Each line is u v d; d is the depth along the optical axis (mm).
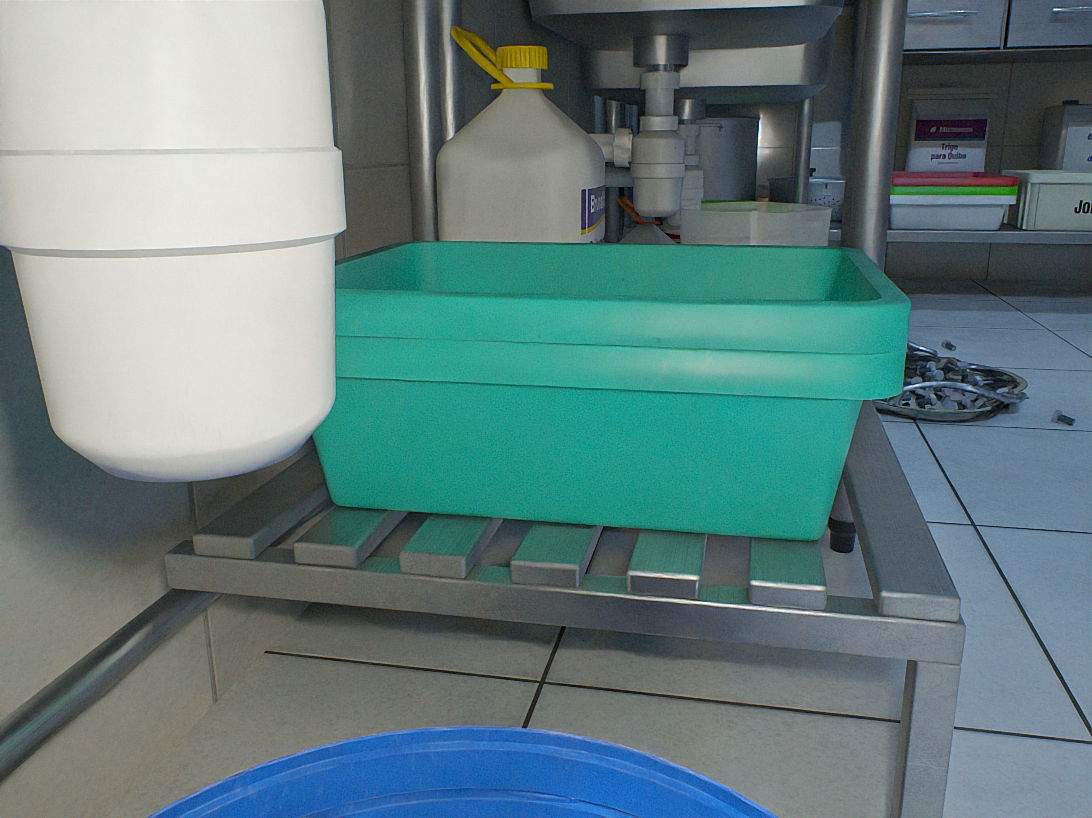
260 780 335
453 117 1143
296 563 583
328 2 957
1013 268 3155
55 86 180
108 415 201
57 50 178
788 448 543
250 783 333
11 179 188
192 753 745
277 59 195
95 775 661
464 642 906
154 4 178
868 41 949
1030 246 3126
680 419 549
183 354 198
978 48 2464
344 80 1003
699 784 327
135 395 199
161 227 187
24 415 578
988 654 878
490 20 1535
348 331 554
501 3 1595
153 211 185
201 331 198
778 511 561
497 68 895
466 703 808
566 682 838
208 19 183
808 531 563
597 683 836
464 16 1400
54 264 193
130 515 685
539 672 854
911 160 2969
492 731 354
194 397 201
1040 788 697
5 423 564
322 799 345
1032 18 2356
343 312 551
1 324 557
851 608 521
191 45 182
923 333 2321
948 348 2153
